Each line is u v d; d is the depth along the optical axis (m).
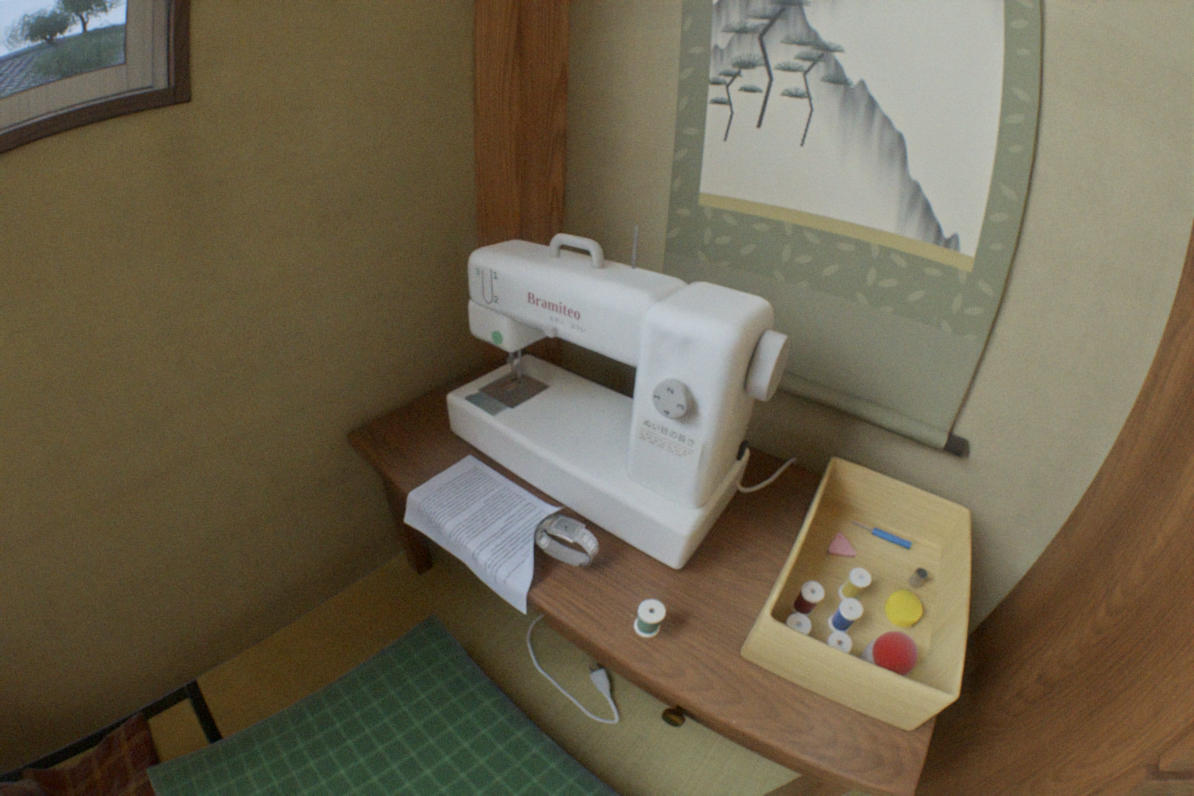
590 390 0.631
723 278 0.600
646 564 0.454
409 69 0.546
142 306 0.373
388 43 0.506
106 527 0.362
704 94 0.522
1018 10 0.237
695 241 0.607
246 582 0.556
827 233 0.489
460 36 0.585
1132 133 0.194
